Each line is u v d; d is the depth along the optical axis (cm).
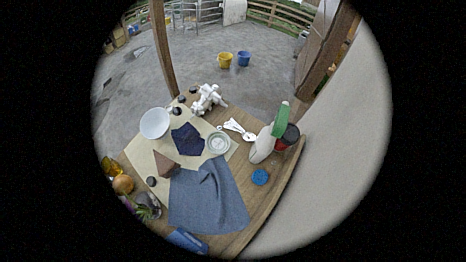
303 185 27.1
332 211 11.4
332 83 48.1
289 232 15.8
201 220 28.8
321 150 30.2
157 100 158.2
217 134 48.6
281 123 26.8
